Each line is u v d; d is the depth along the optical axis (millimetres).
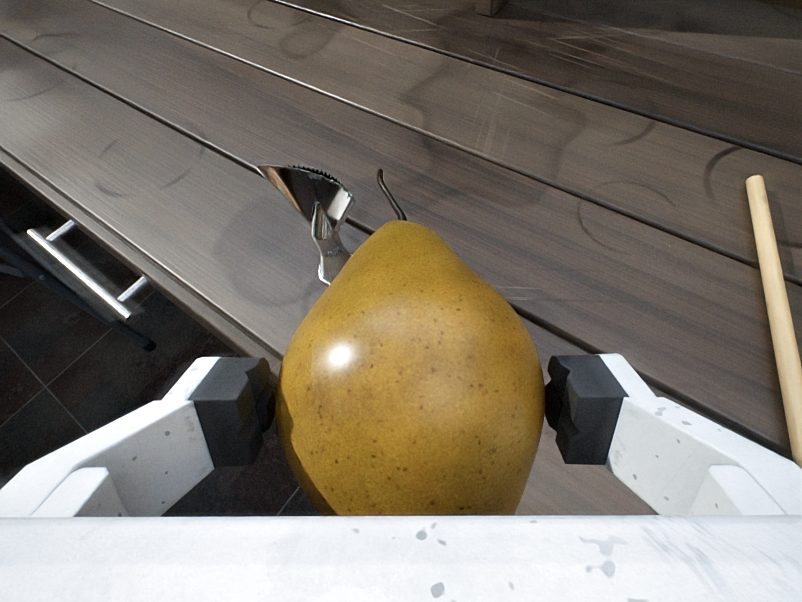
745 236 234
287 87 347
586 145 282
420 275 87
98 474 60
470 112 310
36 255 1149
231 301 241
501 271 236
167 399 78
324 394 77
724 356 200
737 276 221
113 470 67
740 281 219
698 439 66
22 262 838
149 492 74
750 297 214
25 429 1121
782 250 227
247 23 409
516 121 300
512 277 233
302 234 262
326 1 417
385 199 272
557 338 212
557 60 332
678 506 71
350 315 82
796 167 256
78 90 372
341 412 75
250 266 253
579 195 262
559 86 316
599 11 364
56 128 345
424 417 71
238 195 285
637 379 81
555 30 354
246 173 296
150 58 391
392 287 85
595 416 79
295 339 91
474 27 368
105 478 60
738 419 185
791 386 183
